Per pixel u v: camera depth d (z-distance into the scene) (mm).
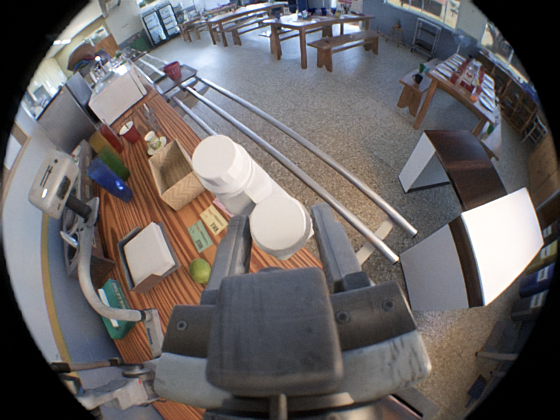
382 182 1575
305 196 1594
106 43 2951
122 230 601
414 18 2247
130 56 2877
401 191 1520
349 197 1549
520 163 1456
